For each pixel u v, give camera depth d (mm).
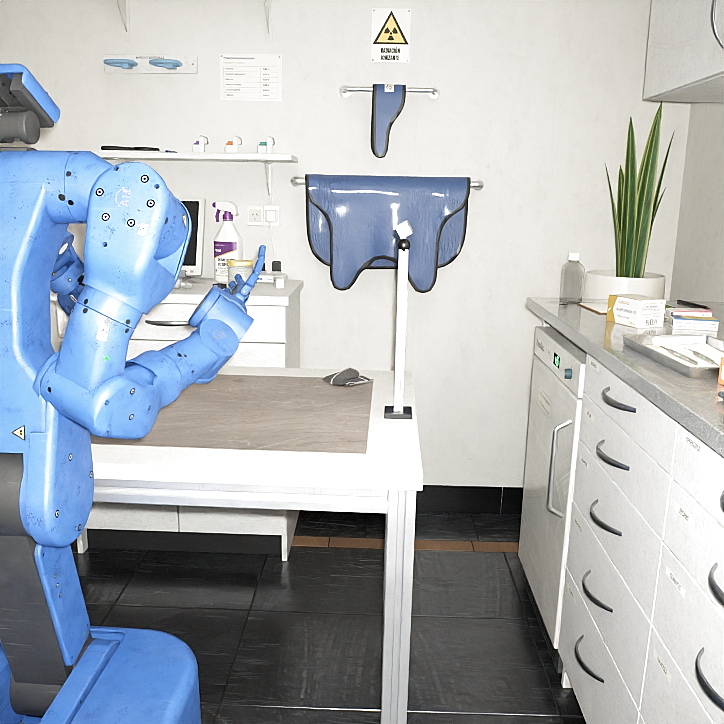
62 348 981
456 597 2157
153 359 1126
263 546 2387
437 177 2393
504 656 1880
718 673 936
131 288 947
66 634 1170
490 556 2409
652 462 1187
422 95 2412
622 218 2268
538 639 1956
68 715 1094
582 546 1567
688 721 1019
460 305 2568
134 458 1274
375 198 2390
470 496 2721
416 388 2641
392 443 1380
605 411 1437
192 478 1243
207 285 2337
